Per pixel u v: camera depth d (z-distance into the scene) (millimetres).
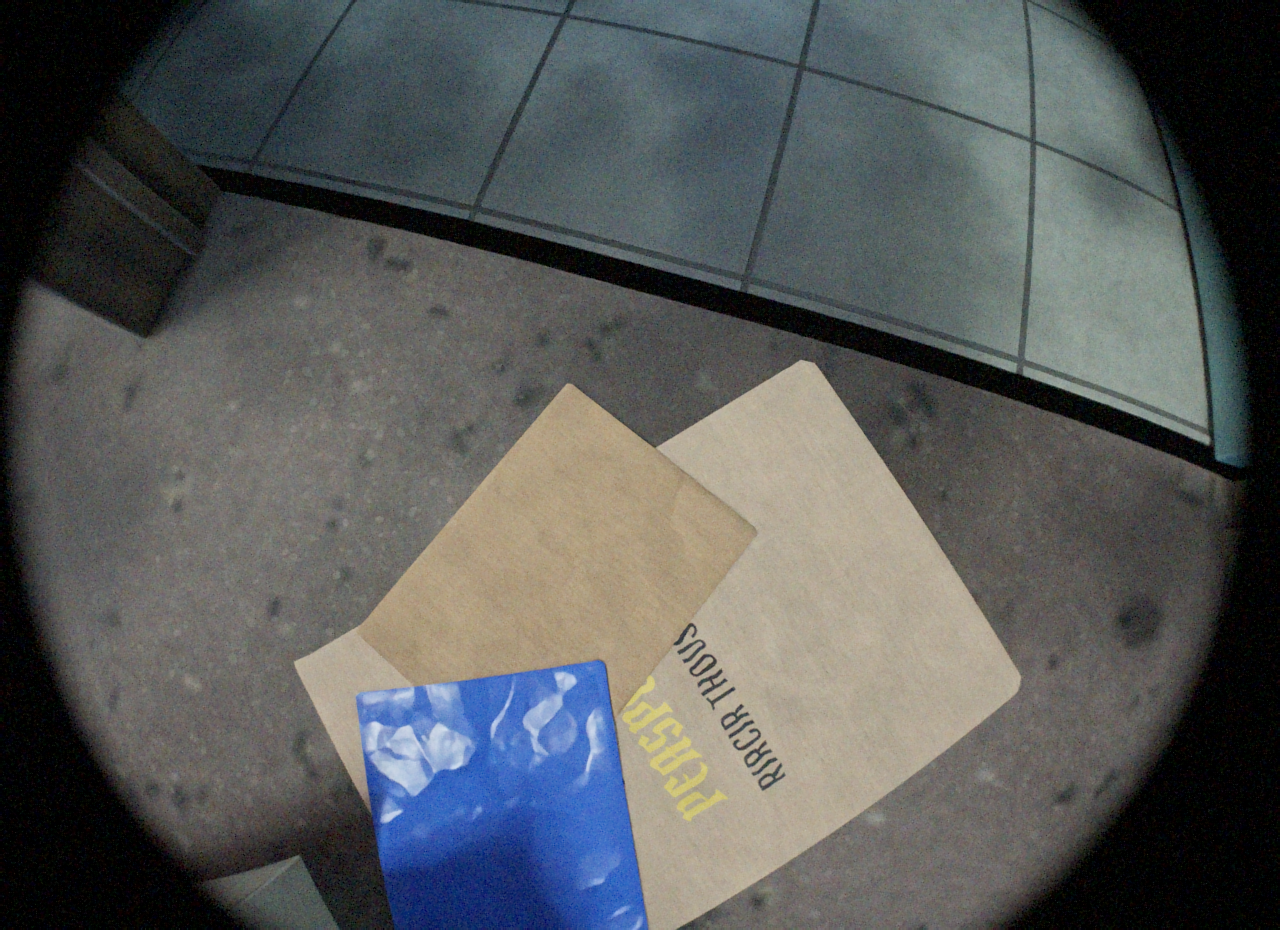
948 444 343
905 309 362
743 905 287
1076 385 350
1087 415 346
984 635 315
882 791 298
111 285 323
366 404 353
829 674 314
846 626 319
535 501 336
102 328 369
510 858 292
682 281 368
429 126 399
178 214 349
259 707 313
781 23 418
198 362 361
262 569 331
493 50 414
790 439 343
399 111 403
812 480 338
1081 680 309
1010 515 332
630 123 396
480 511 335
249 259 378
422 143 395
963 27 420
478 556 329
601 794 299
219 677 316
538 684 311
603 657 316
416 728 308
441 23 423
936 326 360
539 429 346
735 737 307
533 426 347
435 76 410
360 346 361
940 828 293
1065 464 339
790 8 422
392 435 348
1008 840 290
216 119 408
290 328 365
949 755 303
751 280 368
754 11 421
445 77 409
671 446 343
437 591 325
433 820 297
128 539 335
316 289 371
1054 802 293
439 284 370
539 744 305
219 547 334
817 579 325
